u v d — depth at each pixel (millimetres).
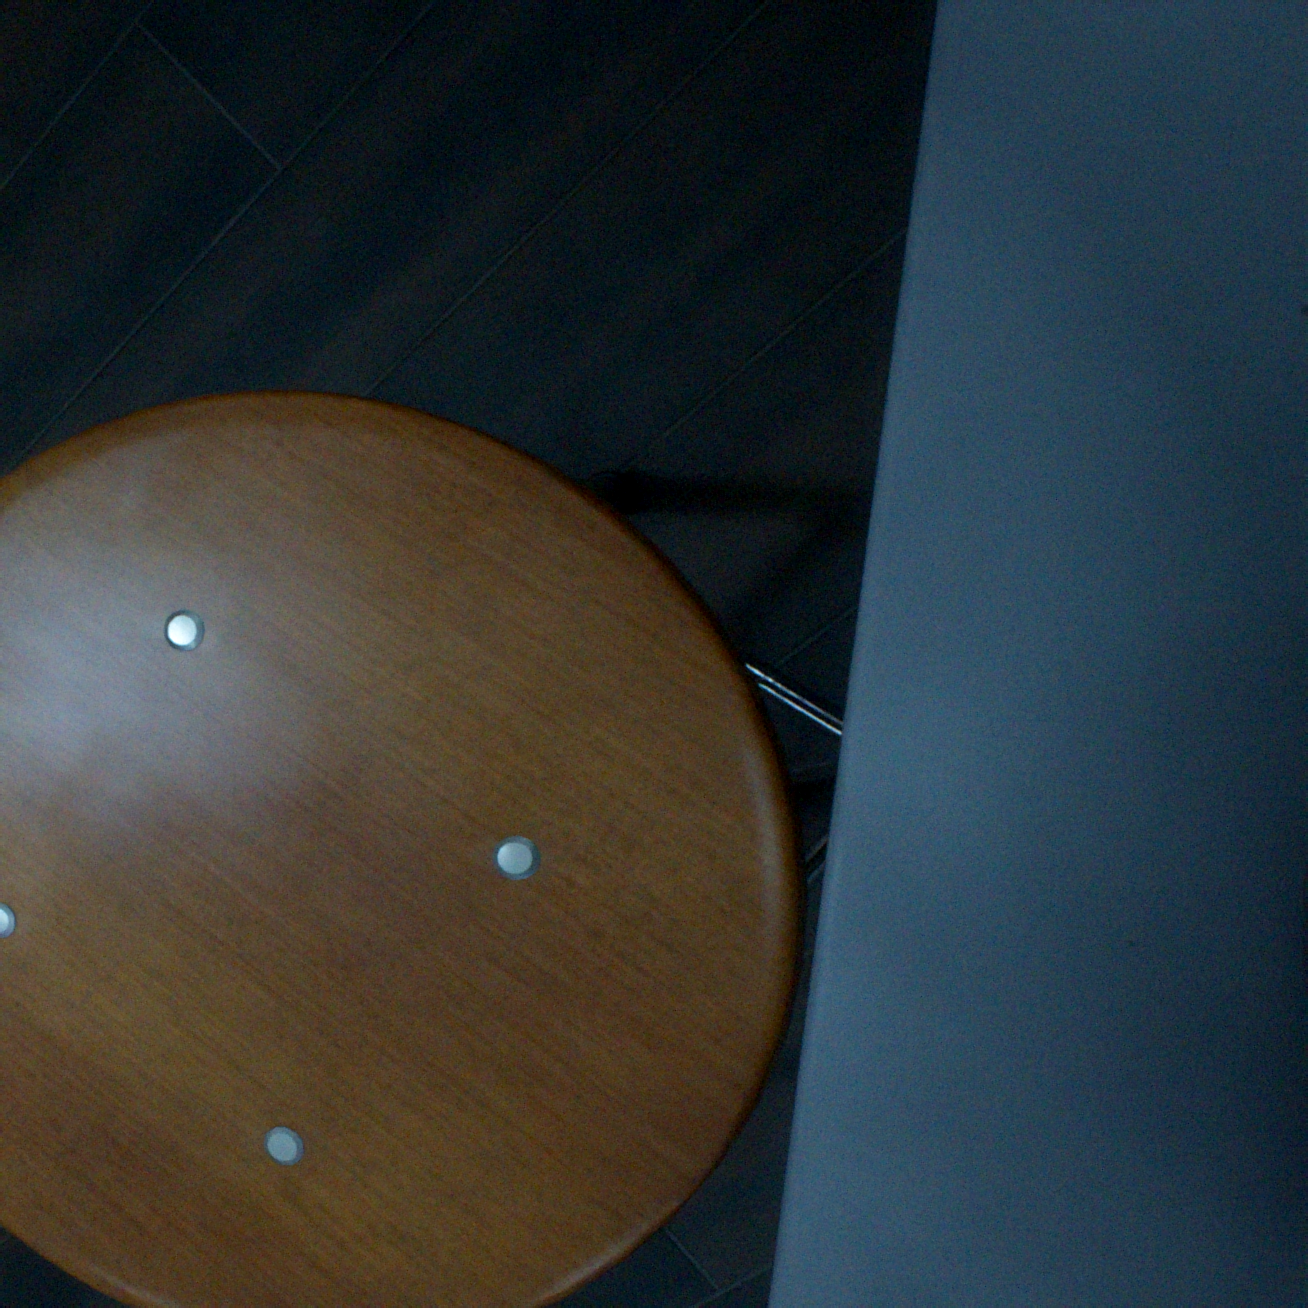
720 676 429
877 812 152
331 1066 505
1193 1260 146
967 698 147
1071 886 145
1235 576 136
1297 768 136
